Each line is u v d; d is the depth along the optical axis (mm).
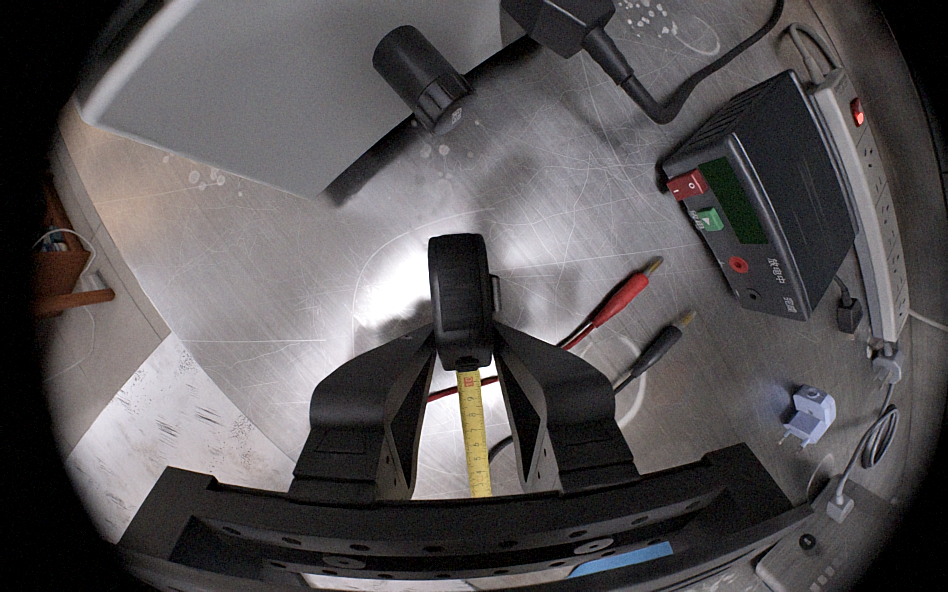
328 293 144
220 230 130
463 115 90
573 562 64
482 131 146
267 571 198
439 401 159
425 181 145
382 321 149
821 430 178
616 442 65
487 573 61
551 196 155
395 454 72
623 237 164
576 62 149
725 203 132
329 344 146
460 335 105
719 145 113
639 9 151
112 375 808
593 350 169
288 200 135
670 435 187
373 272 146
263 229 135
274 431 146
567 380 74
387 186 142
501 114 147
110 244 764
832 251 128
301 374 145
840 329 210
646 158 161
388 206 144
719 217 143
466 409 154
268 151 76
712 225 146
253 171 77
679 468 62
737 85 167
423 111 79
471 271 103
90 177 109
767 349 194
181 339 132
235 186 129
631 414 179
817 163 120
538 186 154
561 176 155
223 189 128
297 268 140
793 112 114
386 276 147
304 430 149
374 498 53
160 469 181
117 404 169
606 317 159
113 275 778
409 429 96
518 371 93
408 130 141
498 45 122
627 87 92
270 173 85
